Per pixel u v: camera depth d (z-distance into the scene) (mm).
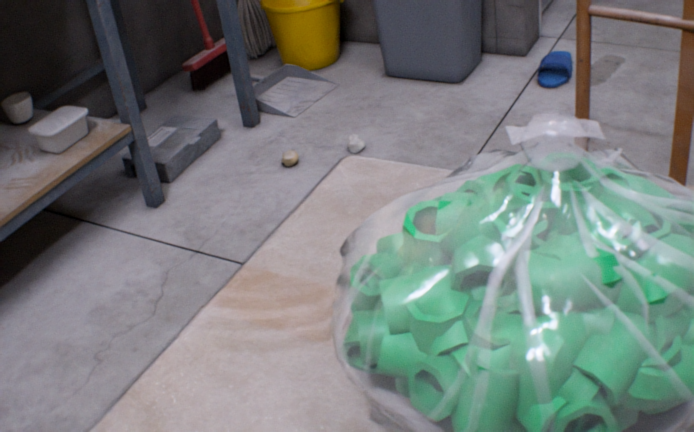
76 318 1559
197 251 1719
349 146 1997
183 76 2658
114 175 2089
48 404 1346
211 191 1935
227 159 2071
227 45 2084
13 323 1570
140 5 2460
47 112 1962
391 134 2064
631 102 2048
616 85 2150
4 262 1784
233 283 492
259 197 1878
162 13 2562
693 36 998
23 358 1467
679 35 2422
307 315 455
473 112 2113
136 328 1508
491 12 2373
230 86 2512
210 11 2788
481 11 2389
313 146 2066
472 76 2321
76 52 2254
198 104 2423
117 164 2144
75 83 2172
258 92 2396
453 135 2014
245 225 1779
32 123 1870
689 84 1040
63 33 2192
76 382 1390
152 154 2022
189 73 2674
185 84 2589
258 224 1775
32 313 1593
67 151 1690
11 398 1369
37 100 2057
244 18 2652
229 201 1881
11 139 1805
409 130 2070
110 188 2027
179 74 2681
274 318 457
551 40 2497
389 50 2332
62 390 1375
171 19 2609
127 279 1657
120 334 1498
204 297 1567
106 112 2417
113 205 1946
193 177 2012
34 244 1836
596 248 302
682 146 1098
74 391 1369
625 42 2416
